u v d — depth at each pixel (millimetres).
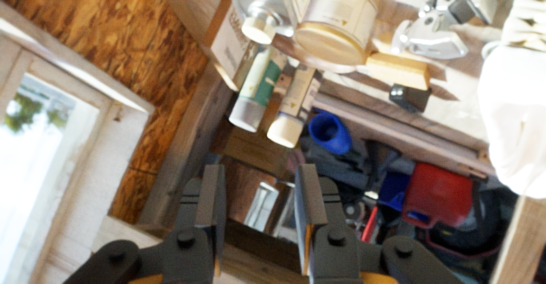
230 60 776
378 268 117
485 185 1463
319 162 2720
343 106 1167
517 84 251
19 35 631
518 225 959
